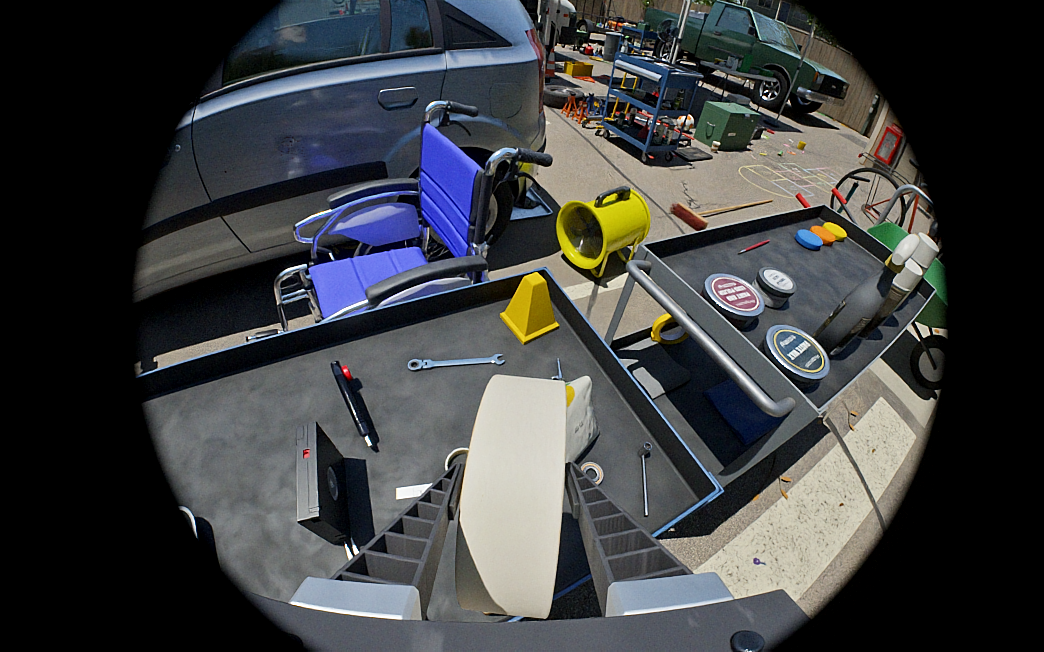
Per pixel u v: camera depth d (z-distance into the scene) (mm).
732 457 853
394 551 98
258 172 1211
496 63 1388
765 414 928
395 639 53
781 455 1371
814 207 1076
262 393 480
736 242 928
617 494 443
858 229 1025
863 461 1368
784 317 730
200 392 463
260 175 1222
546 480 130
